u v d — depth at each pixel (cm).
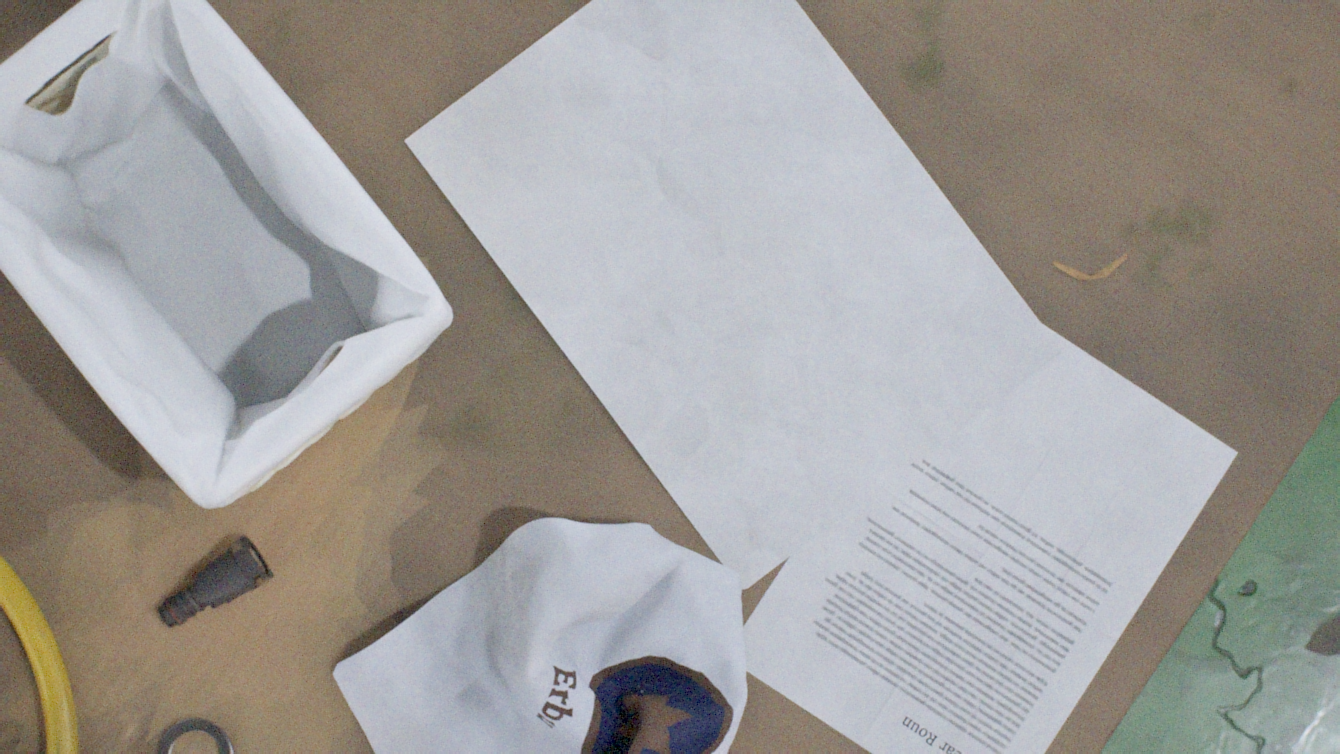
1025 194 168.0
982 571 166.5
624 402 167.0
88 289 157.3
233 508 166.7
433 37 168.6
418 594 166.4
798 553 166.6
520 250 167.6
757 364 167.1
